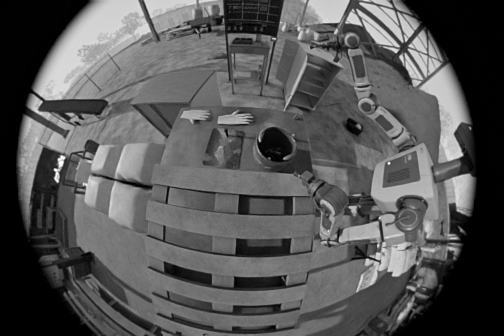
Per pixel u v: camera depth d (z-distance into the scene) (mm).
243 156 633
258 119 716
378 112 280
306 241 397
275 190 441
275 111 748
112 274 737
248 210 550
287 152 554
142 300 700
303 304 886
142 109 889
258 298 295
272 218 408
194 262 338
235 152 635
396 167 231
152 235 370
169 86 824
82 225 879
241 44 1033
